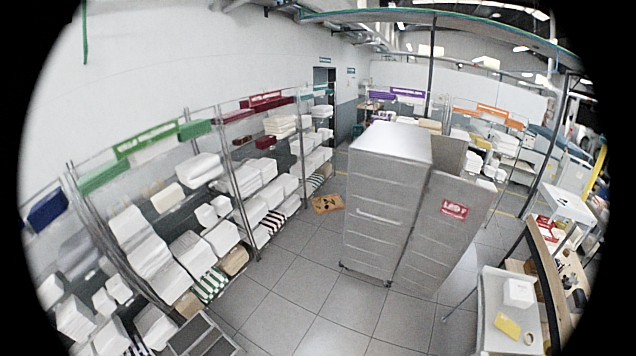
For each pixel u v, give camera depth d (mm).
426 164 1153
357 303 1860
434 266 1431
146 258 1104
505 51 8988
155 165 1523
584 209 1231
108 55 801
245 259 2206
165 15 1064
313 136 3095
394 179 1324
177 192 1289
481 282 1073
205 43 1568
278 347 1482
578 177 2081
